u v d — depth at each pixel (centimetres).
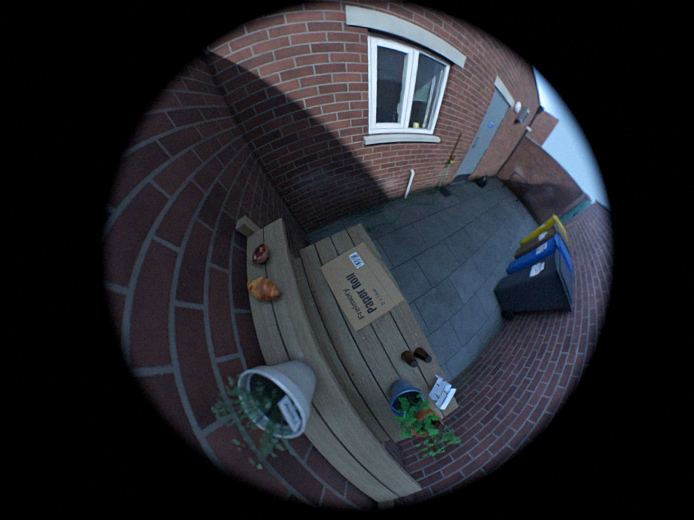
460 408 40.0
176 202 9.6
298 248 105.4
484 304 111.0
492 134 98.1
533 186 139.8
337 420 13.6
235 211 33.7
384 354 43.3
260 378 11.4
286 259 31.0
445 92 48.1
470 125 83.8
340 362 42.5
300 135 64.2
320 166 95.8
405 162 127.2
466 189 206.3
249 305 27.4
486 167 194.9
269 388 10.8
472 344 93.0
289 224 104.5
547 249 51.7
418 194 193.1
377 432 23.9
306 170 93.0
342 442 10.0
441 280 131.1
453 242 151.3
